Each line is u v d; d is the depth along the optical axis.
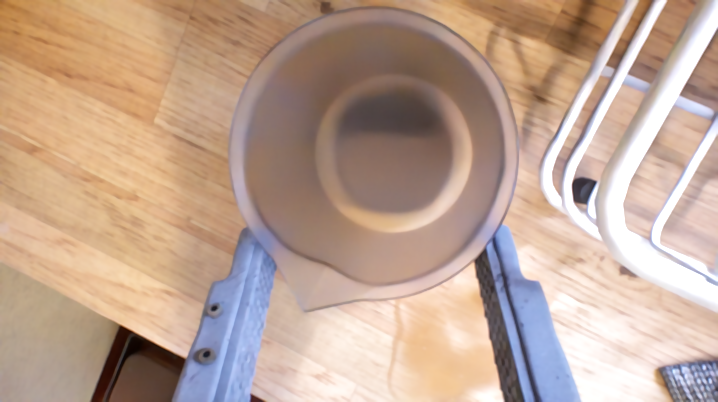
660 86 0.115
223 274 0.273
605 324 0.243
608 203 0.119
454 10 0.238
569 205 0.168
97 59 0.271
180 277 0.278
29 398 0.925
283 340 0.272
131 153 0.274
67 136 0.279
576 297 0.244
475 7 0.236
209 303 0.142
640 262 0.119
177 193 0.272
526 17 0.233
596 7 0.228
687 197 0.230
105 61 0.270
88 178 0.280
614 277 0.240
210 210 0.270
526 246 0.245
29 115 0.281
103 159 0.277
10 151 0.286
